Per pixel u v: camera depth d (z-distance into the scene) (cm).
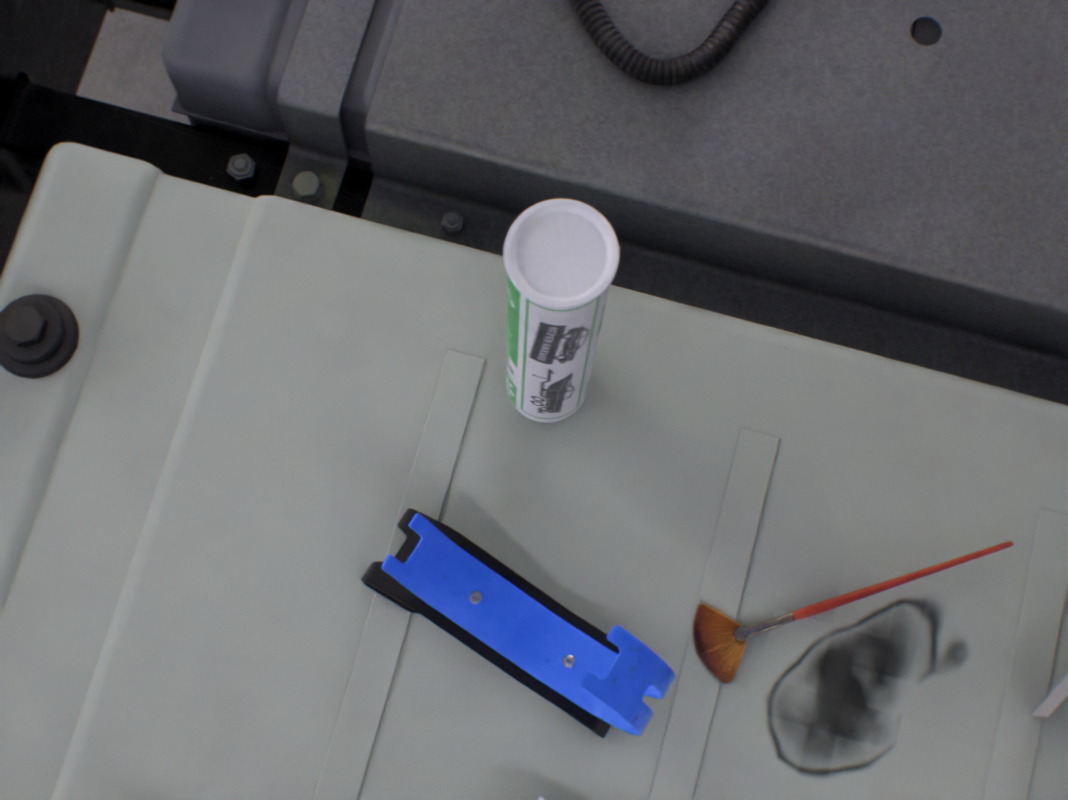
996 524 91.1
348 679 88.8
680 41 97.7
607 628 89.5
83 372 93.4
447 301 94.2
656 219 97.6
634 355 93.5
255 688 88.6
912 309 100.3
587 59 97.3
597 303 71.6
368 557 90.5
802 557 90.6
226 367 93.2
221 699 88.5
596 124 96.3
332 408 92.6
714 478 91.7
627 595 90.0
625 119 96.4
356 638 89.3
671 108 96.6
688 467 91.8
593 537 90.8
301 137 102.4
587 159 95.7
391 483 91.5
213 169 104.3
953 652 89.2
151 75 159.3
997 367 100.9
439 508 91.1
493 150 95.9
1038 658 89.1
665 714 88.4
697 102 96.7
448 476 91.5
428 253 95.0
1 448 91.9
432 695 88.6
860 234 94.6
